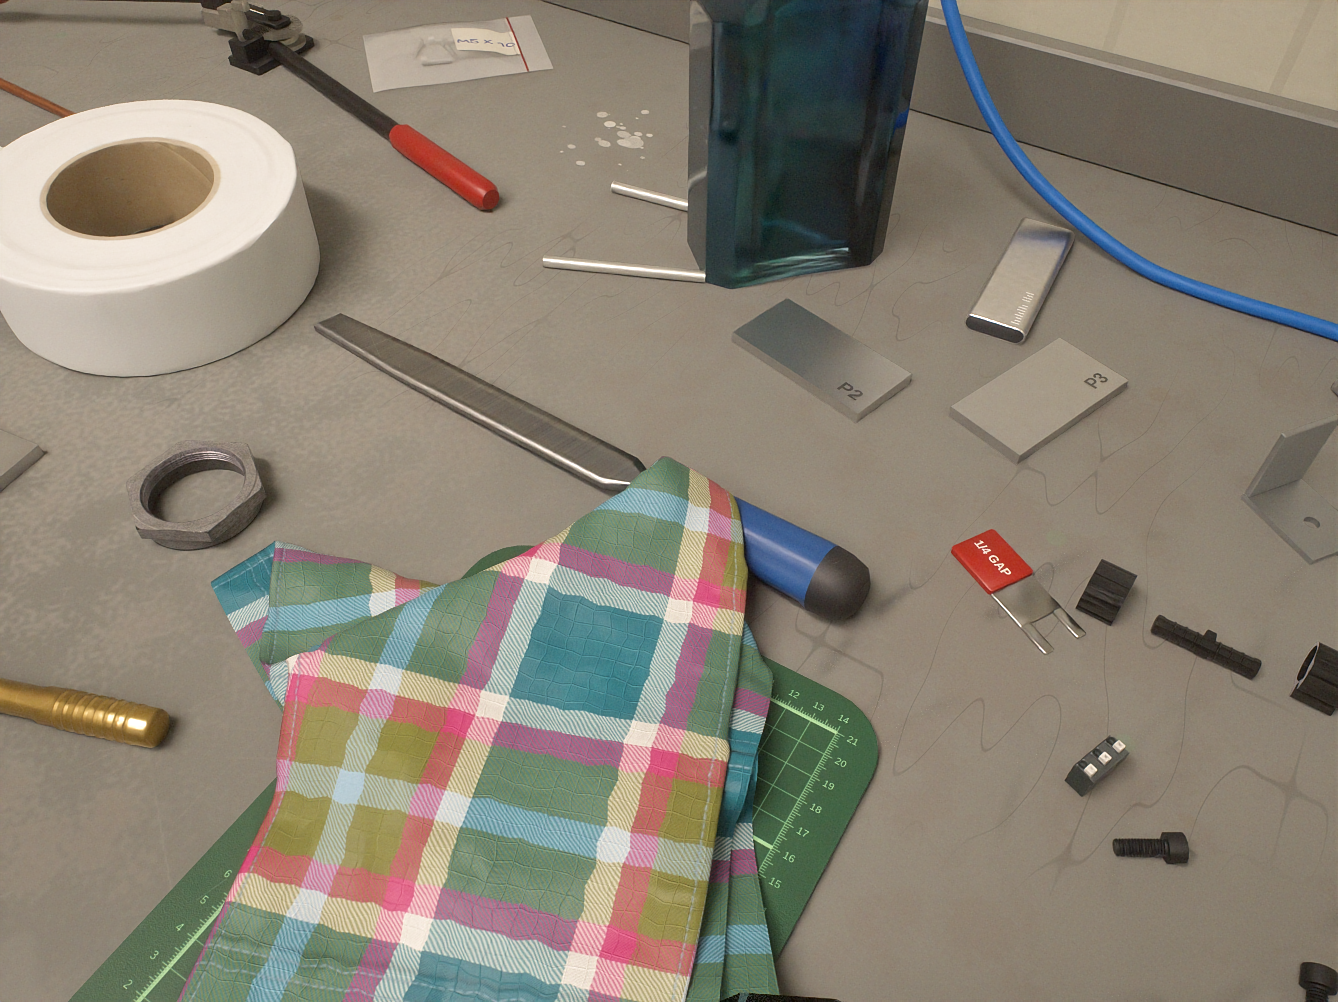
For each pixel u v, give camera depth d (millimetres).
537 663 376
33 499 455
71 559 433
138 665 399
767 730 378
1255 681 397
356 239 583
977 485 463
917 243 583
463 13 771
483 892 325
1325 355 522
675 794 339
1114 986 324
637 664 376
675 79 706
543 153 644
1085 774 355
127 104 556
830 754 372
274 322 526
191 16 766
